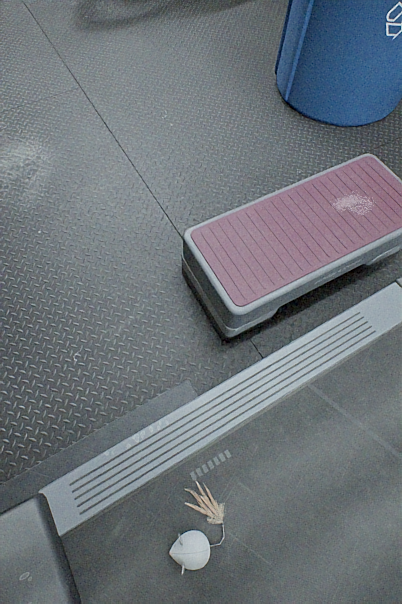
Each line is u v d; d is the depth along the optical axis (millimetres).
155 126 1347
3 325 969
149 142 1306
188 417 727
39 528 616
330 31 1106
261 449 706
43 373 911
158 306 1002
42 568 587
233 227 882
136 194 1190
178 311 995
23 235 1108
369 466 694
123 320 981
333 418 734
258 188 1210
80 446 791
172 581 608
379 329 822
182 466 690
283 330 973
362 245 864
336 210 912
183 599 598
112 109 1389
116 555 624
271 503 663
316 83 1253
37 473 765
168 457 693
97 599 596
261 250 853
